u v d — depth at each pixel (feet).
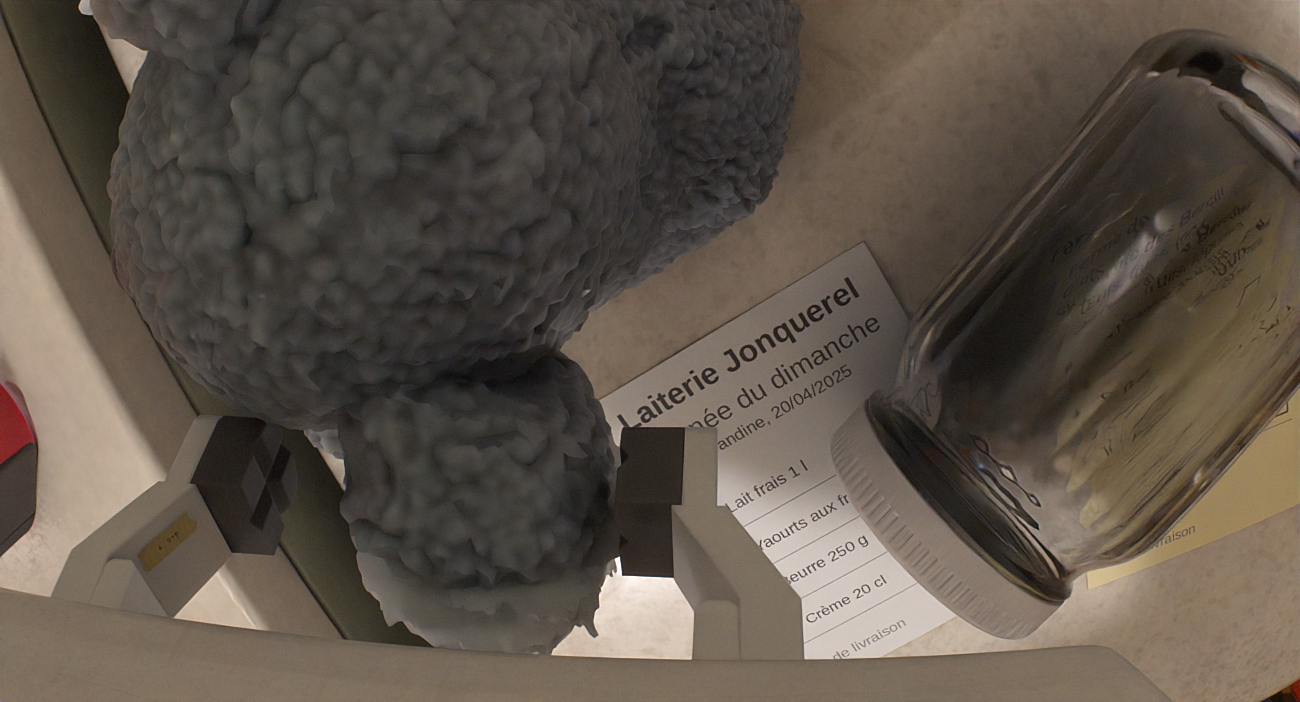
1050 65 0.944
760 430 1.083
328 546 1.202
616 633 1.180
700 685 0.346
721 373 1.060
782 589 0.406
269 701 0.337
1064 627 1.181
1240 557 1.150
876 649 1.185
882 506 0.834
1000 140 0.973
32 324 0.876
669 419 1.079
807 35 0.941
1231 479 1.106
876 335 1.044
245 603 0.989
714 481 0.459
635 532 0.466
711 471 0.464
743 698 0.339
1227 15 0.915
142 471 0.931
